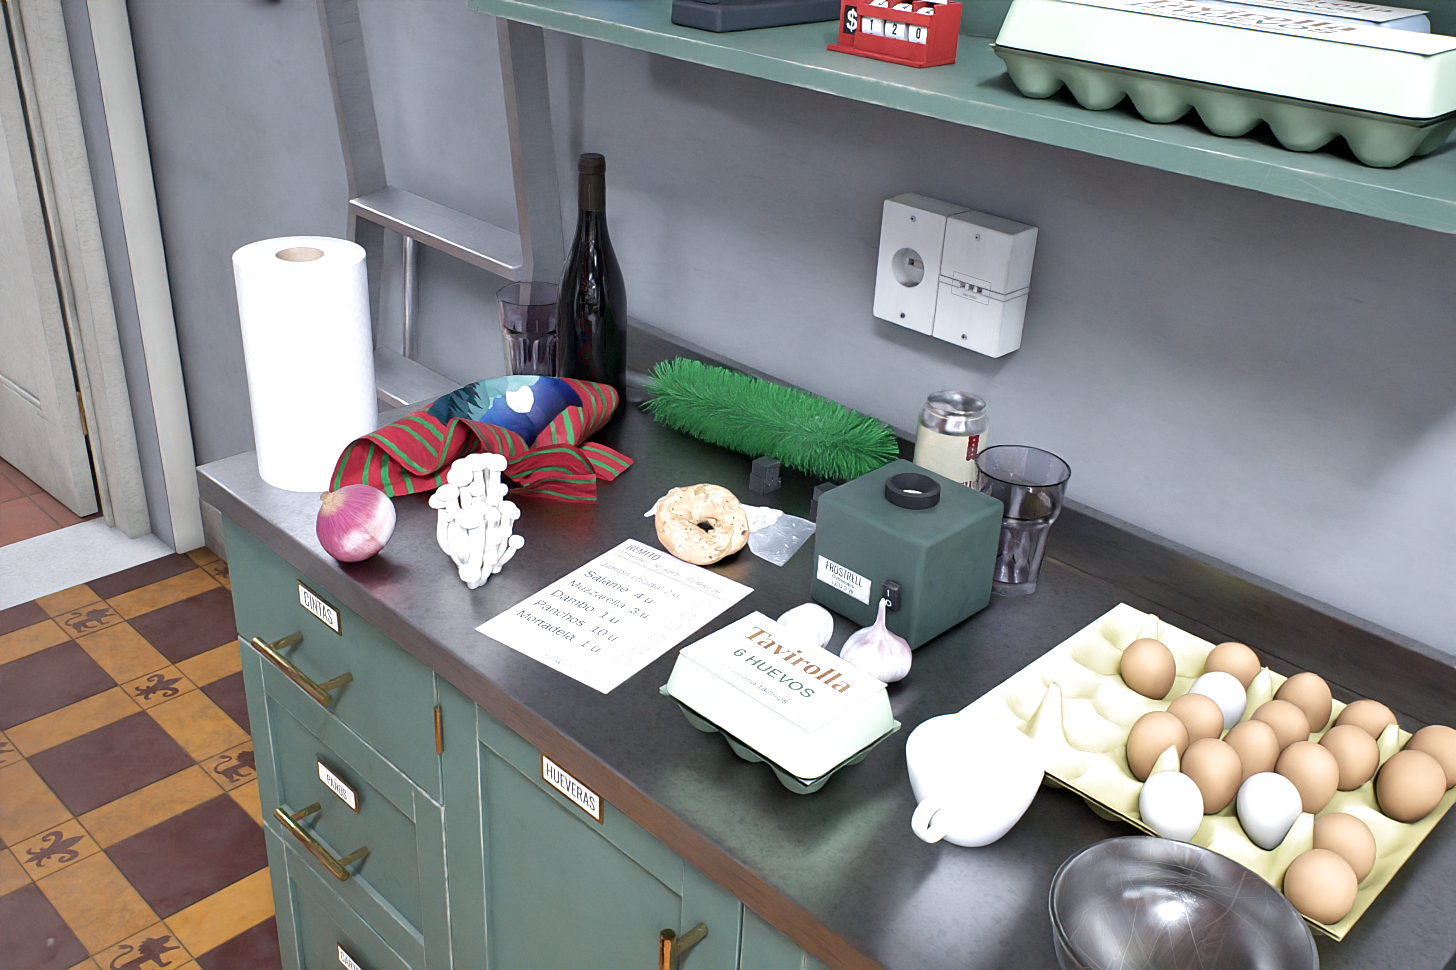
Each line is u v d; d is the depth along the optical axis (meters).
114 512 2.981
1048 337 1.290
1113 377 1.253
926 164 1.330
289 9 2.078
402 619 1.193
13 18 2.520
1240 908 0.866
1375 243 1.056
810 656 1.042
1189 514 1.239
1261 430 1.166
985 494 1.213
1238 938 0.863
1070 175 1.223
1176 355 1.202
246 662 1.541
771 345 1.556
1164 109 0.906
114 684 2.493
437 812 1.304
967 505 1.192
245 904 2.028
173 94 2.439
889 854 0.953
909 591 1.153
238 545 1.457
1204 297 1.167
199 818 2.188
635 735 1.058
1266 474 1.175
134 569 2.848
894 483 1.201
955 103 0.979
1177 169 0.875
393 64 1.926
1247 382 1.163
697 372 1.563
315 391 1.341
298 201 2.235
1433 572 1.099
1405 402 1.075
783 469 1.487
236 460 1.444
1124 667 1.105
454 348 2.033
